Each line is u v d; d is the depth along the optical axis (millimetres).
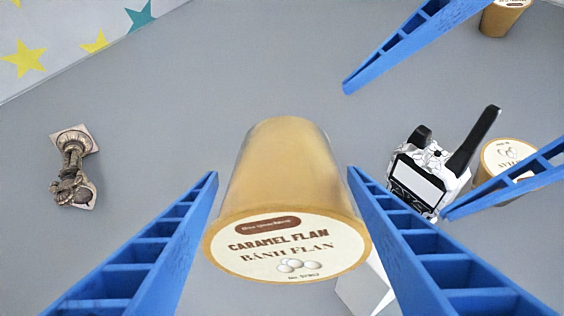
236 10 691
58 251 404
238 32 646
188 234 97
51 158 490
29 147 505
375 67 159
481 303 62
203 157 474
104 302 64
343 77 553
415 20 158
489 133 468
